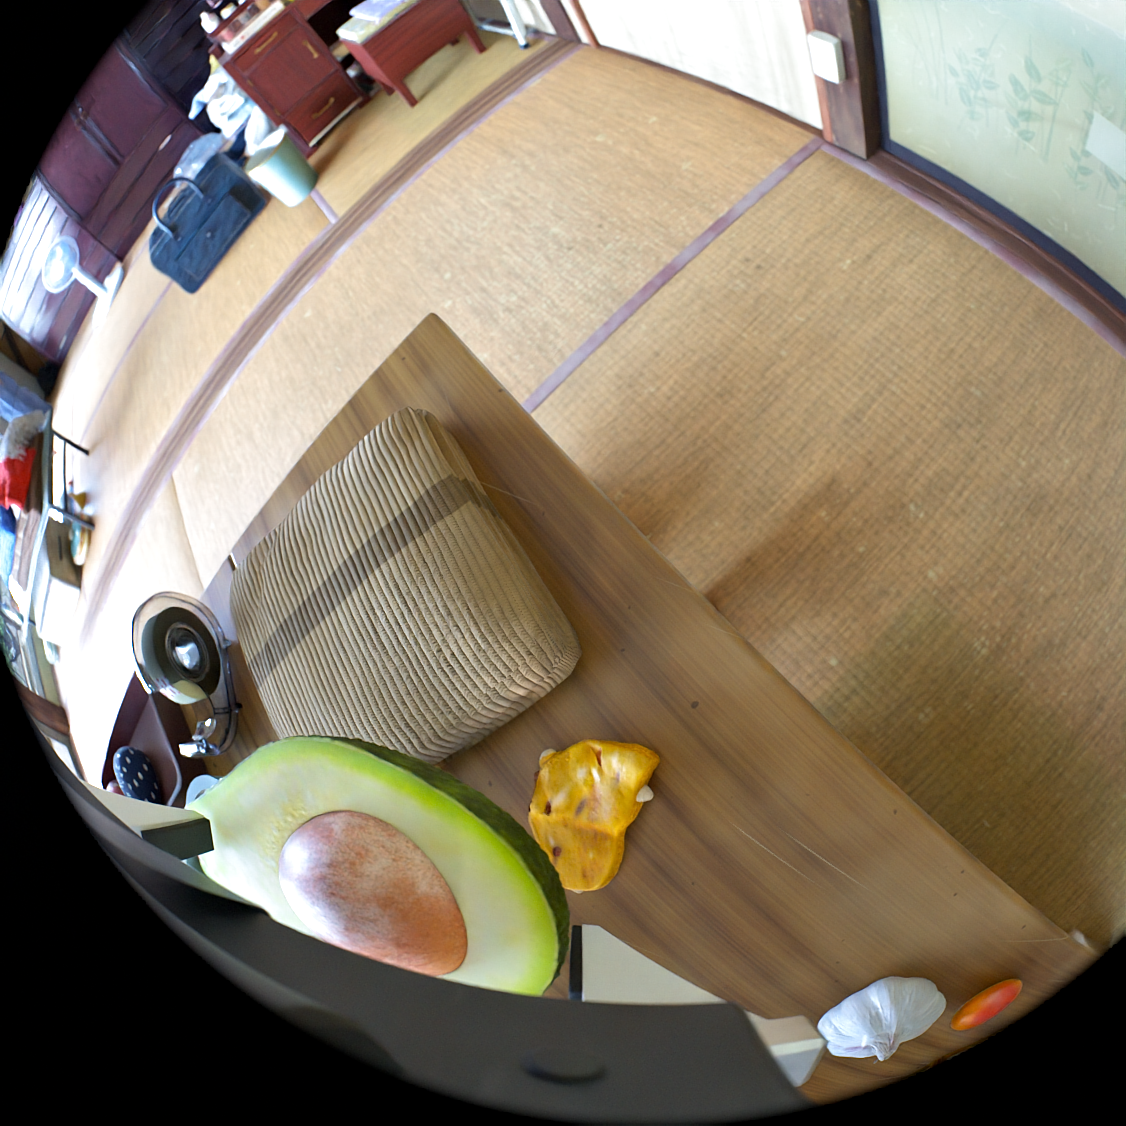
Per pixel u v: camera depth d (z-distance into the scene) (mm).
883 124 1071
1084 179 741
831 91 1028
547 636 220
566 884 205
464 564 236
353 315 1402
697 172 1243
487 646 218
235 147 2118
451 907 76
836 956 172
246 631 259
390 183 1565
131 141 1987
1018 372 914
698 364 1083
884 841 188
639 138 1330
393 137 1669
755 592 926
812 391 1009
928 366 965
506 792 234
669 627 242
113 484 1628
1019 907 155
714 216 1188
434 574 235
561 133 1415
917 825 187
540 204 1337
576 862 209
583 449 1089
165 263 1599
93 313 2416
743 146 1237
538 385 1162
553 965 71
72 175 1692
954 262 1011
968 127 887
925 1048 125
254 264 1683
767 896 192
